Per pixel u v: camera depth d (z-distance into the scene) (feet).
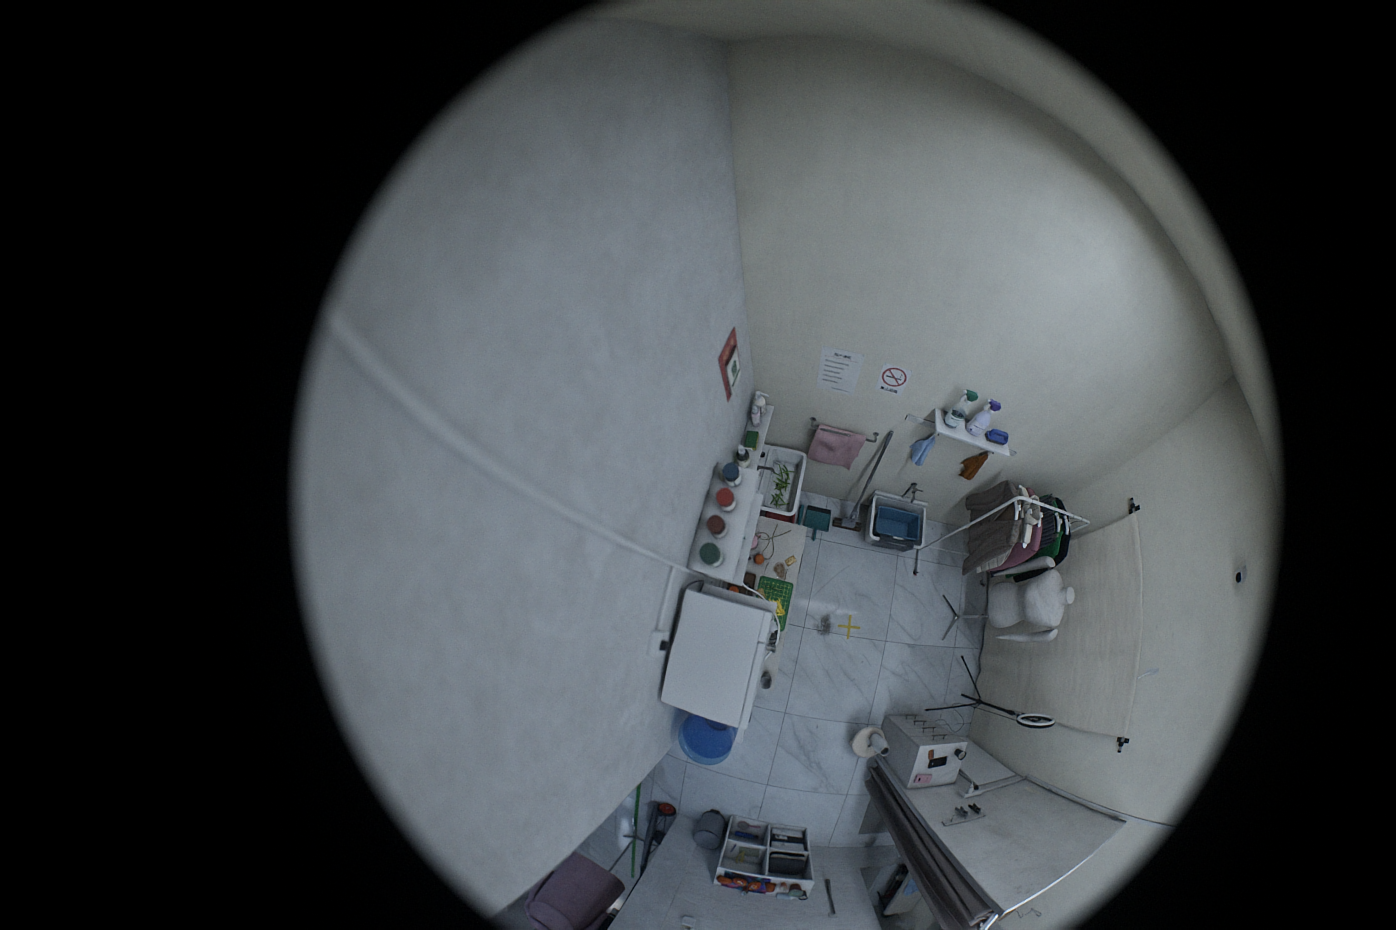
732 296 3.112
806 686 7.439
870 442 6.156
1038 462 4.805
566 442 1.289
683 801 5.782
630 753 2.223
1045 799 2.174
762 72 0.780
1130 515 3.002
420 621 0.386
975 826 2.318
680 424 2.723
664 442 2.480
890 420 5.307
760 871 3.787
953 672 7.431
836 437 5.934
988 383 3.688
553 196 0.559
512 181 0.317
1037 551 4.796
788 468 7.286
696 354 2.666
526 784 0.707
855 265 2.781
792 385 5.117
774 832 5.248
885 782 5.158
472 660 0.639
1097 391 2.641
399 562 0.322
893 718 6.609
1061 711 3.361
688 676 3.056
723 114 1.171
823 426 5.835
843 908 2.356
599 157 0.623
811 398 5.331
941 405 4.512
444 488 0.557
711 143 1.325
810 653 7.791
